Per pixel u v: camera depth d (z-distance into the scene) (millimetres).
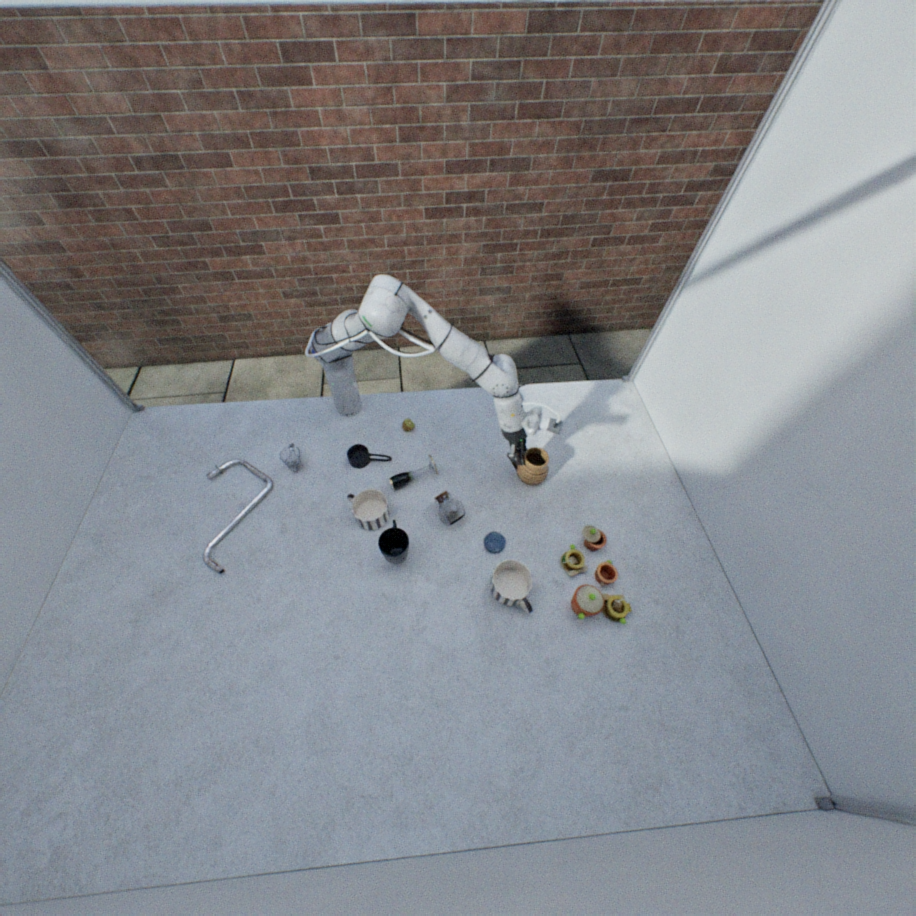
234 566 1115
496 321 2694
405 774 861
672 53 1679
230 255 2141
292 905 611
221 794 841
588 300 2641
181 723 911
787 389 885
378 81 1644
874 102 687
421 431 1384
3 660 951
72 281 2156
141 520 1191
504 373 923
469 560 1127
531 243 2279
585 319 2767
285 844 799
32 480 1050
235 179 1863
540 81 1703
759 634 1006
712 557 1135
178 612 1046
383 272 2318
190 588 1080
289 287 2327
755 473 986
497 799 839
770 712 927
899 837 635
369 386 2550
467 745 890
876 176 691
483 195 2043
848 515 774
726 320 1046
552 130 1851
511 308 2623
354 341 944
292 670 971
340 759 875
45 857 787
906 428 672
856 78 712
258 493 1244
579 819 822
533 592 1078
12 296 1029
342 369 1258
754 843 674
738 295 1002
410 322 2620
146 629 1022
